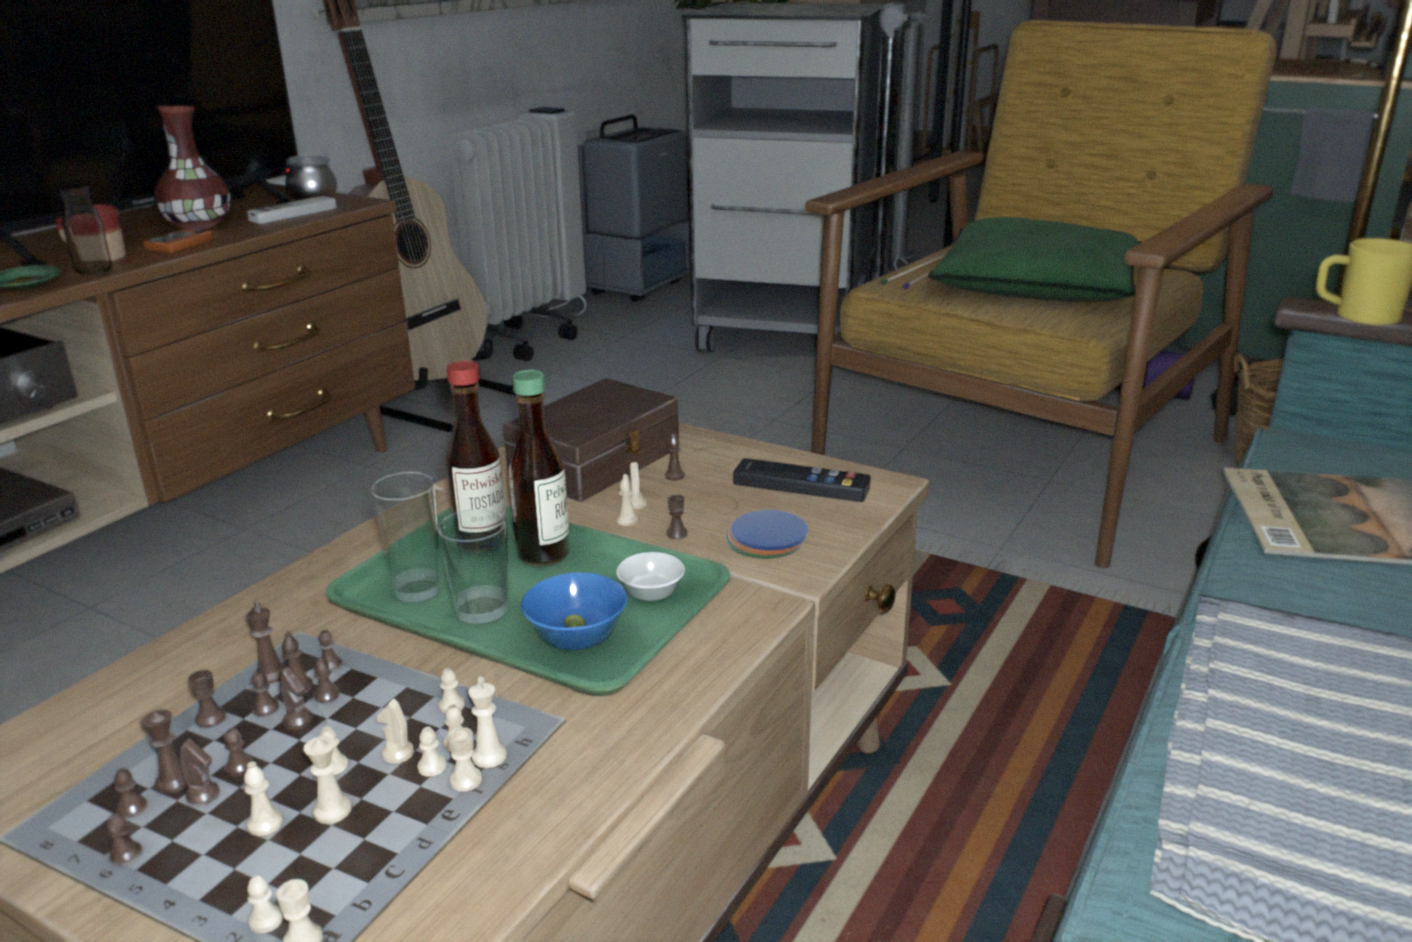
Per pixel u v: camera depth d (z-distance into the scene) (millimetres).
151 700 1053
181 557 2150
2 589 2053
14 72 1890
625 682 1037
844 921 1345
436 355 2748
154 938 805
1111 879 845
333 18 2494
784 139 2812
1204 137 2281
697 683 1068
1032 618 1924
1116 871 852
